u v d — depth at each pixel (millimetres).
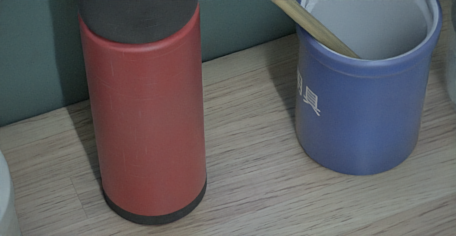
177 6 800
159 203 939
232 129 1018
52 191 984
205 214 969
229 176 990
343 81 907
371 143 955
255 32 1066
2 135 1018
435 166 993
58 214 971
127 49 814
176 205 947
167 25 805
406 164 995
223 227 961
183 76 849
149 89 841
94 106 884
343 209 970
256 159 1000
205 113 1029
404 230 957
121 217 968
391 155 974
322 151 979
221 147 1007
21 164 1000
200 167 943
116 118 870
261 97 1038
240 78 1051
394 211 968
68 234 959
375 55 1010
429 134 1012
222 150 1006
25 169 997
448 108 1028
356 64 886
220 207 972
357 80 902
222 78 1051
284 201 975
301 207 971
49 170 996
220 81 1049
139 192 929
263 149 1006
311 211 969
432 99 1034
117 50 815
